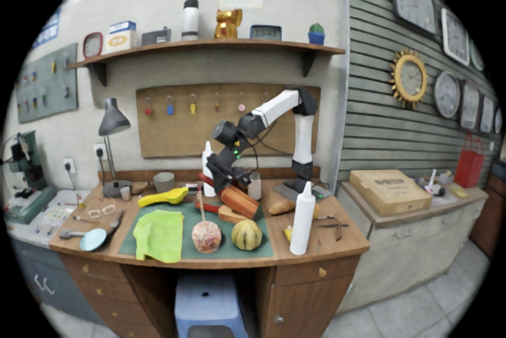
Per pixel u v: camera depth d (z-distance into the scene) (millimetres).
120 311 748
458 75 960
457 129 1131
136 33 769
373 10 806
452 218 932
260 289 998
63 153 976
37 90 781
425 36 866
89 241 625
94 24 740
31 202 748
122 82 896
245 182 792
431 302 1075
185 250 662
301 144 906
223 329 1108
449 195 970
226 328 1117
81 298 784
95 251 593
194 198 961
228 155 752
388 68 935
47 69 752
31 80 743
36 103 809
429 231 925
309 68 920
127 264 669
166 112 969
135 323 794
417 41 881
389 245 900
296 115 882
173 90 935
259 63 946
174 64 903
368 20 830
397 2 740
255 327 1133
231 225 796
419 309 1058
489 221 1302
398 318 1047
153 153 1036
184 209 875
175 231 735
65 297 787
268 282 763
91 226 708
